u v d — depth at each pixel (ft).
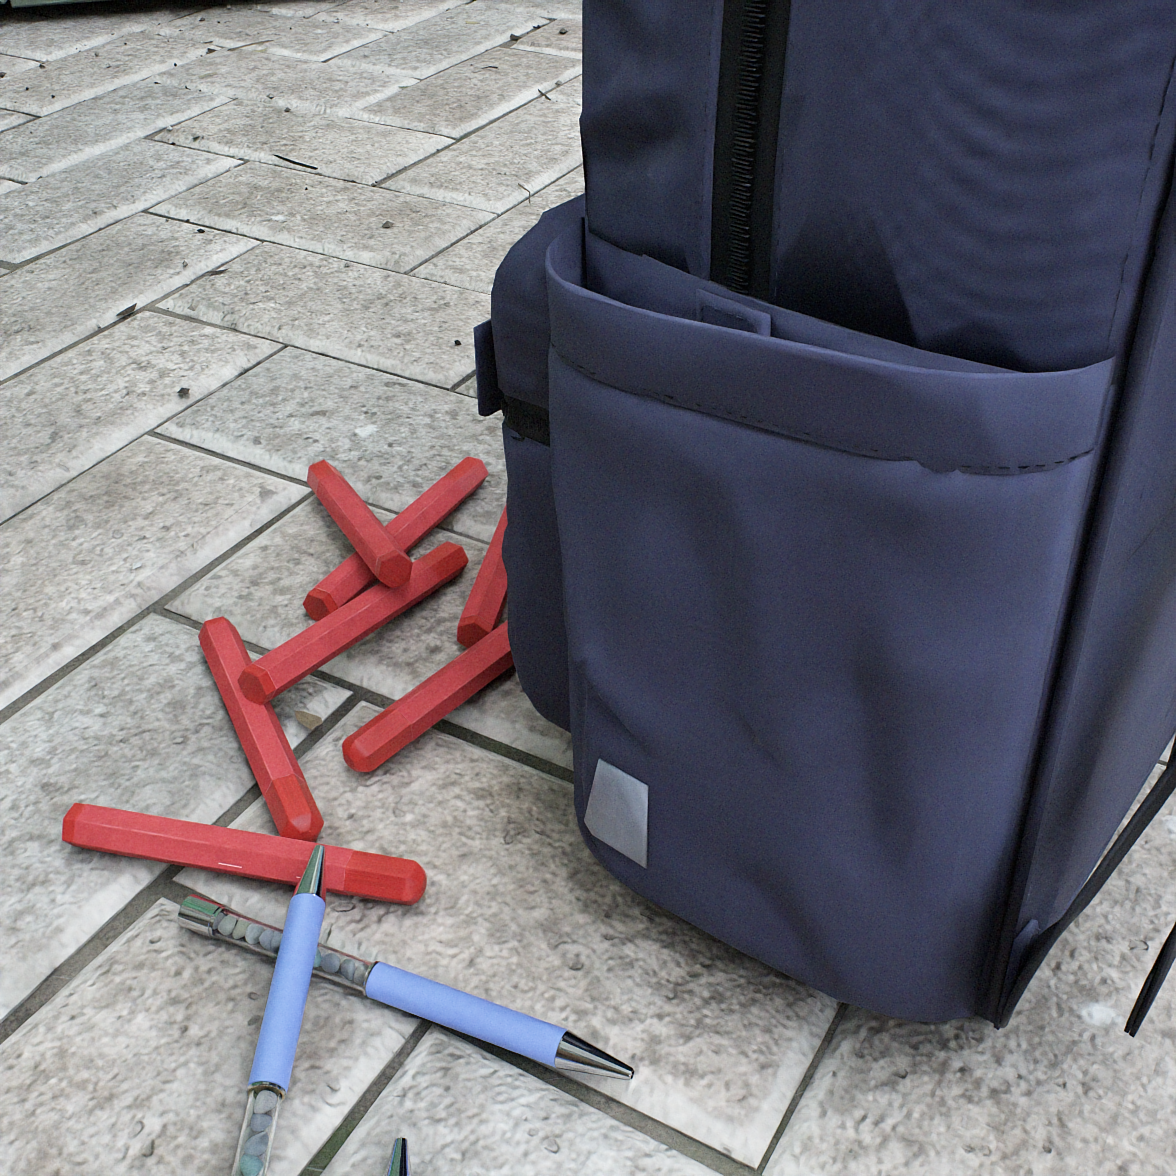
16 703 1.643
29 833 1.446
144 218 2.803
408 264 2.628
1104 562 0.895
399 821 1.452
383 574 1.654
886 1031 1.239
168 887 1.410
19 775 1.516
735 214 0.893
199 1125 1.173
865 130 0.802
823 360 0.828
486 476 1.956
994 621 0.891
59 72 3.618
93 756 1.538
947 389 0.796
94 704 1.609
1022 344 0.818
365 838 1.434
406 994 1.239
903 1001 1.129
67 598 1.778
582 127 0.976
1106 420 0.828
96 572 1.822
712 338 0.867
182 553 1.860
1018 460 0.814
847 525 0.887
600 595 1.077
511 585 1.335
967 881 1.049
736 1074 1.204
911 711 0.939
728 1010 1.257
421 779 1.502
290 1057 1.174
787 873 1.092
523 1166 1.139
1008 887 1.098
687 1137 1.179
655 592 1.028
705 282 0.937
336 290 2.513
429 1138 1.160
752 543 0.935
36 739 1.562
